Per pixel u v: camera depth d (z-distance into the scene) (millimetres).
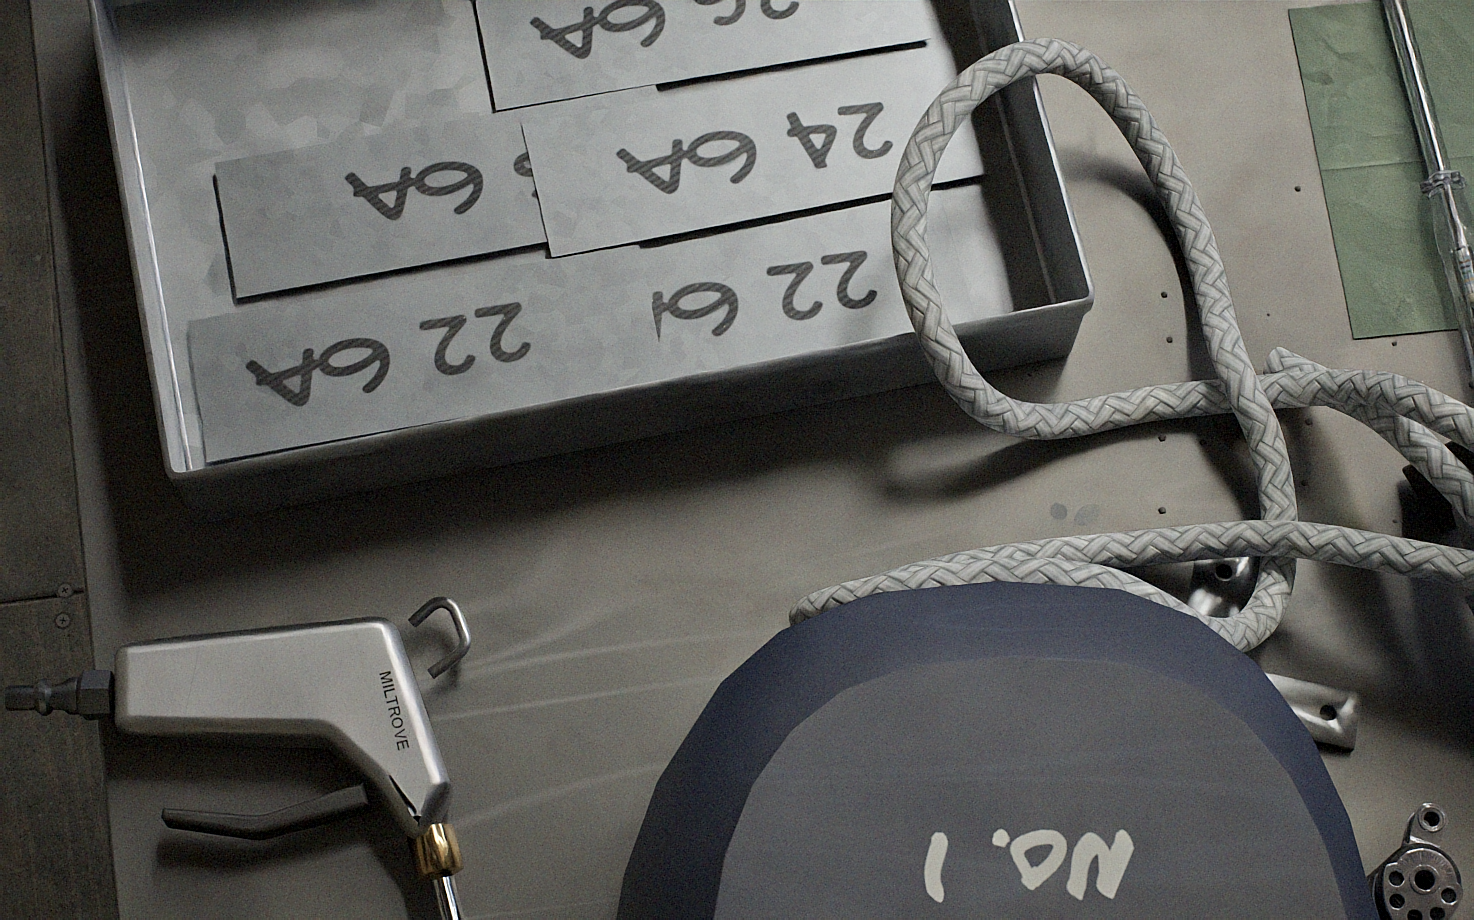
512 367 1009
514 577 990
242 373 1007
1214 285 1015
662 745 972
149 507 995
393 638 961
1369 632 992
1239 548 974
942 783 800
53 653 1907
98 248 1026
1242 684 827
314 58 1051
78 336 1015
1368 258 1036
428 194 1031
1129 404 1003
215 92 1046
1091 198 1042
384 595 987
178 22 1055
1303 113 1055
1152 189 1044
